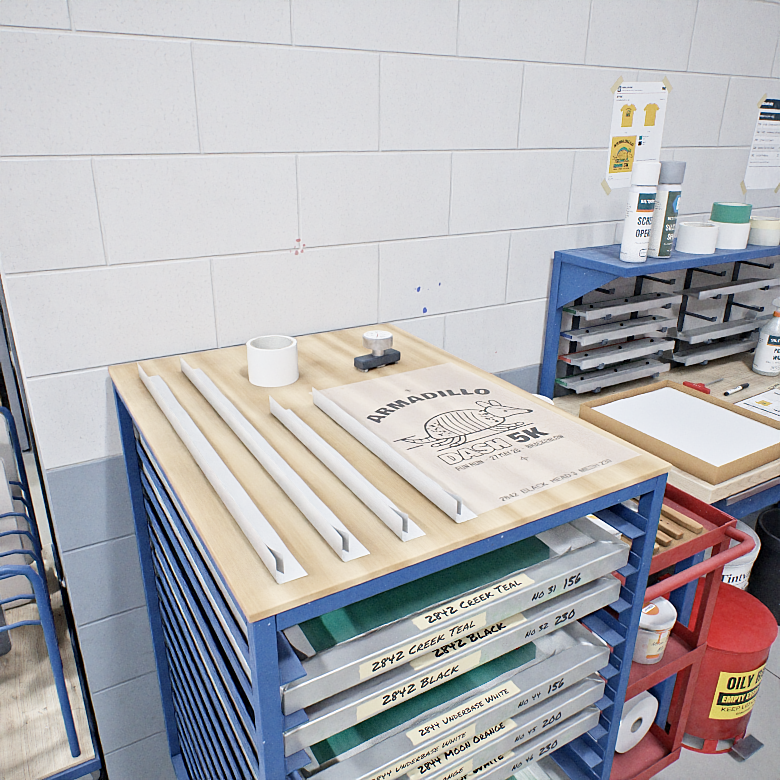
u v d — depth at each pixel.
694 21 1.886
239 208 1.407
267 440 1.060
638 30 1.794
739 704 1.883
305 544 0.805
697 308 2.337
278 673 0.741
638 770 1.723
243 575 0.750
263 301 1.504
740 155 2.182
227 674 1.005
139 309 1.371
